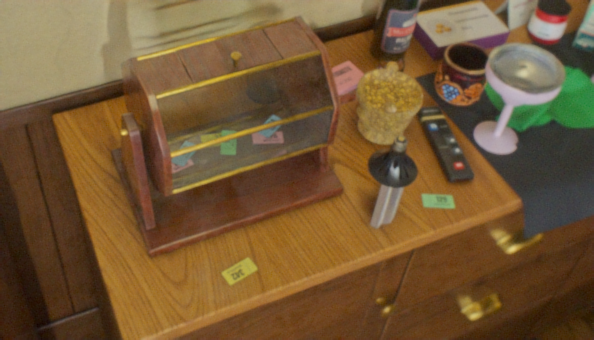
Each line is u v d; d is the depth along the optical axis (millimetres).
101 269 1060
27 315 1482
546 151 1234
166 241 1071
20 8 1141
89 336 1911
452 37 1401
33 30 1180
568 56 1415
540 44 1445
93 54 1265
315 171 1173
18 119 1287
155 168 1013
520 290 1535
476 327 1592
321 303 1189
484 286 1428
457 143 1226
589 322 1973
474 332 1611
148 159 1050
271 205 1122
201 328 1065
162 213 1108
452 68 1258
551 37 1430
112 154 1196
